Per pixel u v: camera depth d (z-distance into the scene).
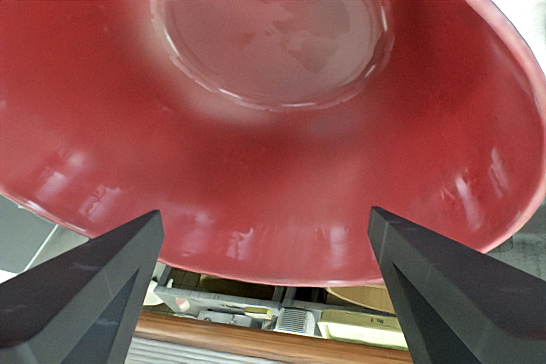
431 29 0.241
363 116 0.323
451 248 0.089
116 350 0.091
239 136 0.362
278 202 0.345
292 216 0.337
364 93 0.318
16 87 0.265
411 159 0.286
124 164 0.332
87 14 0.272
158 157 0.345
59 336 0.070
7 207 1.512
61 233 1.603
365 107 0.321
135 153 0.337
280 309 1.837
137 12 0.294
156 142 0.344
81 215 0.312
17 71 0.260
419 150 0.280
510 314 0.067
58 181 0.303
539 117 0.144
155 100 0.340
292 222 0.335
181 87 0.345
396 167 0.296
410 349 0.096
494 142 0.209
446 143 0.256
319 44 0.297
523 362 0.059
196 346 0.432
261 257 0.329
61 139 0.301
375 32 0.280
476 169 0.228
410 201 0.280
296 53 0.307
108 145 0.325
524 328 0.063
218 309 2.028
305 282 0.308
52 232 1.507
